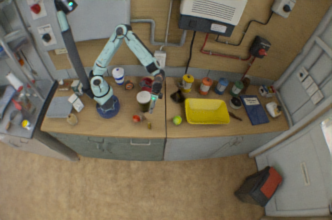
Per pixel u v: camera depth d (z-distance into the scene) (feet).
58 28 1.462
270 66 3.487
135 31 2.349
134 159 4.429
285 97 4.088
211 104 3.241
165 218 3.884
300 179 3.193
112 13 1.640
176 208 4.181
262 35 2.611
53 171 3.541
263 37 2.658
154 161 5.050
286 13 1.831
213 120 3.114
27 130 1.786
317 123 2.860
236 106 3.364
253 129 3.210
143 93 2.641
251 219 4.186
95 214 3.284
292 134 3.673
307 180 2.891
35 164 3.299
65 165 3.897
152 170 4.836
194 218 4.050
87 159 4.370
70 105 2.535
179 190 4.602
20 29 1.257
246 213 4.342
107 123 2.566
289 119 3.759
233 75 4.073
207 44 2.843
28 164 3.121
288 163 3.892
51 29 1.399
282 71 3.669
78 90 2.583
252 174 4.960
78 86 2.535
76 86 2.464
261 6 1.985
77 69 1.730
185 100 3.033
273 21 2.254
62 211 2.819
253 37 2.677
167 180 4.738
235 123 3.201
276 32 2.497
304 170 3.113
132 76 3.395
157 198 4.271
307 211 2.460
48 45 1.632
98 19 1.649
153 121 2.823
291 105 3.813
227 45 2.884
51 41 1.590
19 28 1.243
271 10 2.027
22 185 2.485
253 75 3.799
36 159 3.434
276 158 4.552
